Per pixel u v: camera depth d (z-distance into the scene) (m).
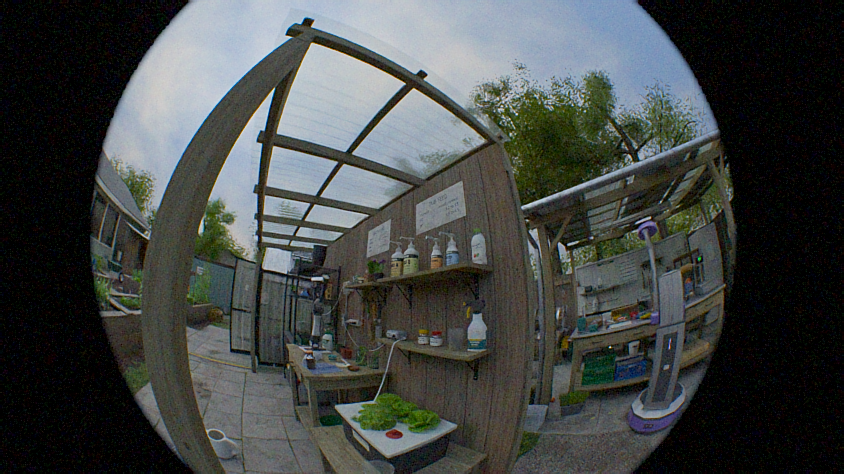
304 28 0.357
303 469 0.538
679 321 0.338
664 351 0.379
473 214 1.042
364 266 1.837
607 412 0.710
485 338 0.723
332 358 1.277
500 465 0.444
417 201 1.445
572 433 0.722
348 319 1.877
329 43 0.432
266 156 0.815
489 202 0.978
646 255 2.078
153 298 0.090
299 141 0.947
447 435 0.588
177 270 0.136
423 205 1.381
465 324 0.912
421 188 1.445
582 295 3.125
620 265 2.558
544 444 0.754
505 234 0.872
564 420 0.977
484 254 0.842
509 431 0.528
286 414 1.234
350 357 1.434
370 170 1.250
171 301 0.115
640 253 2.209
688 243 1.158
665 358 0.342
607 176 1.153
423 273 0.947
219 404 0.797
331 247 2.769
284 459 0.566
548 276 1.698
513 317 0.741
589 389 1.107
